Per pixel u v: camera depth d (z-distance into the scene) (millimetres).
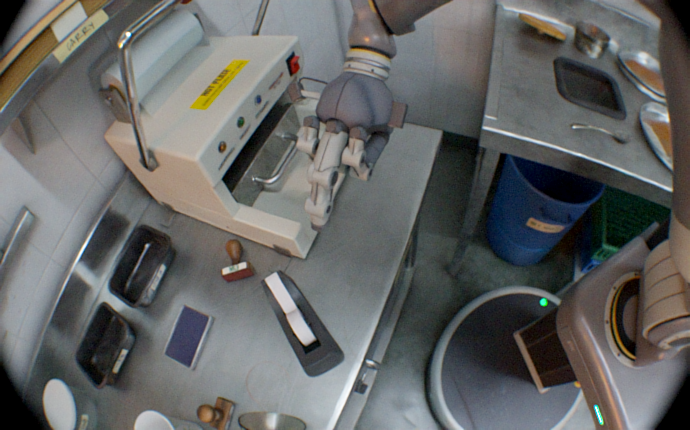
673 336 207
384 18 356
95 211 586
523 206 1064
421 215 1585
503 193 1177
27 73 225
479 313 1051
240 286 568
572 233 1414
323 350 436
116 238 620
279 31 1041
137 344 518
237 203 567
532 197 997
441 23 1224
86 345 486
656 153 591
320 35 1304
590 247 1036
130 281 593
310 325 513
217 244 619
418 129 714
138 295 574
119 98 442
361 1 373
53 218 479
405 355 1250
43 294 463
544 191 1390
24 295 413
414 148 686
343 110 383
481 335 1009
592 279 376
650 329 245
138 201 665
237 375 481
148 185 611
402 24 363
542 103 724
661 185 536
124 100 470
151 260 616
